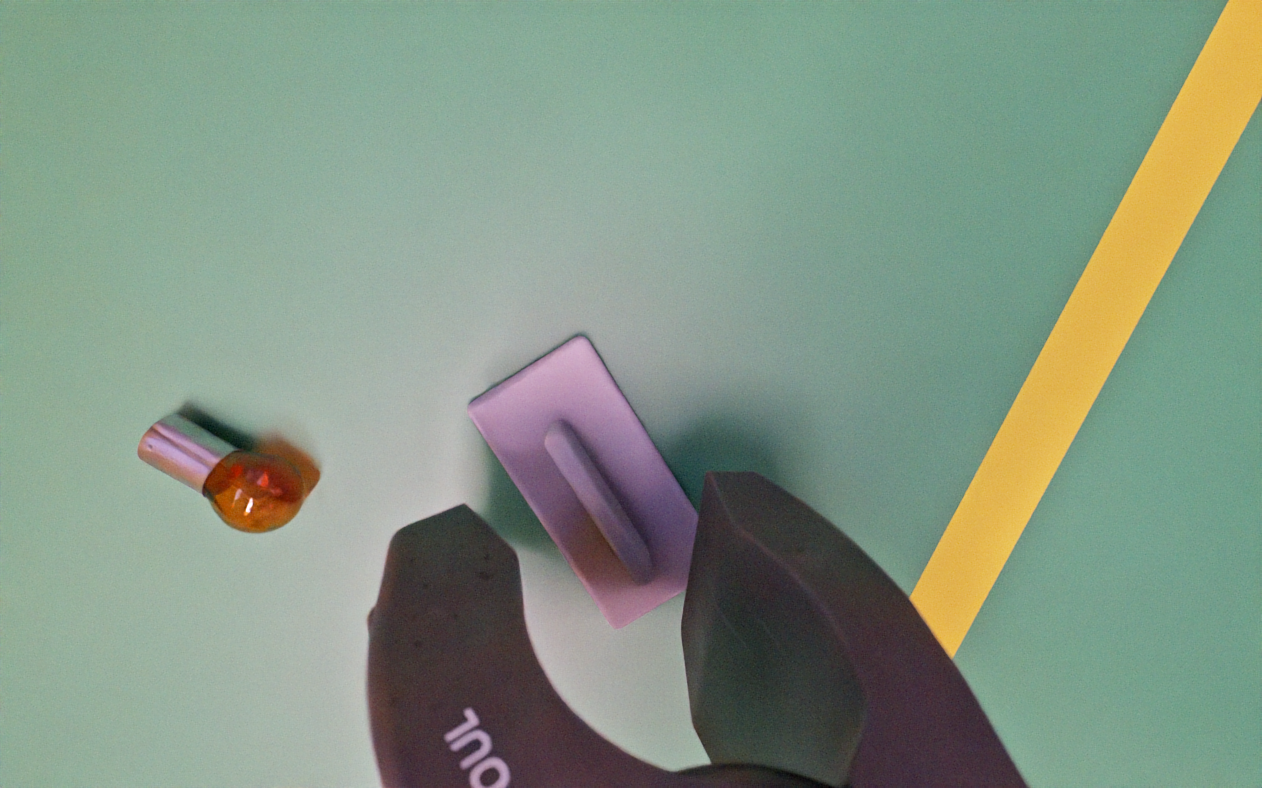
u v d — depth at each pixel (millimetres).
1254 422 206
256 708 204
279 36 174
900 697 91
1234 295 199
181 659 200
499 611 102
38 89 173
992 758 84
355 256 184
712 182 186
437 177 182
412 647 96
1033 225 192
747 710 137
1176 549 211
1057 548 209
